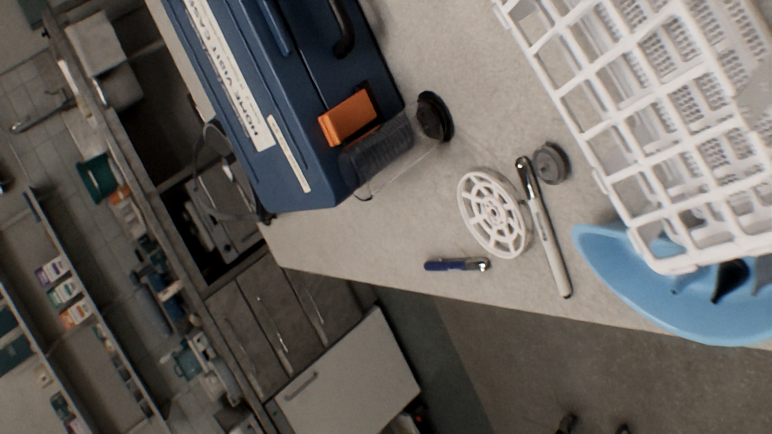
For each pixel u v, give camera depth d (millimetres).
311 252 1139
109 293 3046
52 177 2921
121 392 3054
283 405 2918
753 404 1399
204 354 2957
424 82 571
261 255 2879
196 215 2836
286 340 2925
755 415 1409
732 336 363
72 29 2406
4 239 2794
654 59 349
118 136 2564
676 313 407
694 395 1573
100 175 2789
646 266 437
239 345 2806
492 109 508
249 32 545
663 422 1743
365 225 859
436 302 2676
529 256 567
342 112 564
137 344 3108
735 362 1393
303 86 558
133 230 2856
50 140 2920
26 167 2858
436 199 660
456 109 550
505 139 513
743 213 311
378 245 856
